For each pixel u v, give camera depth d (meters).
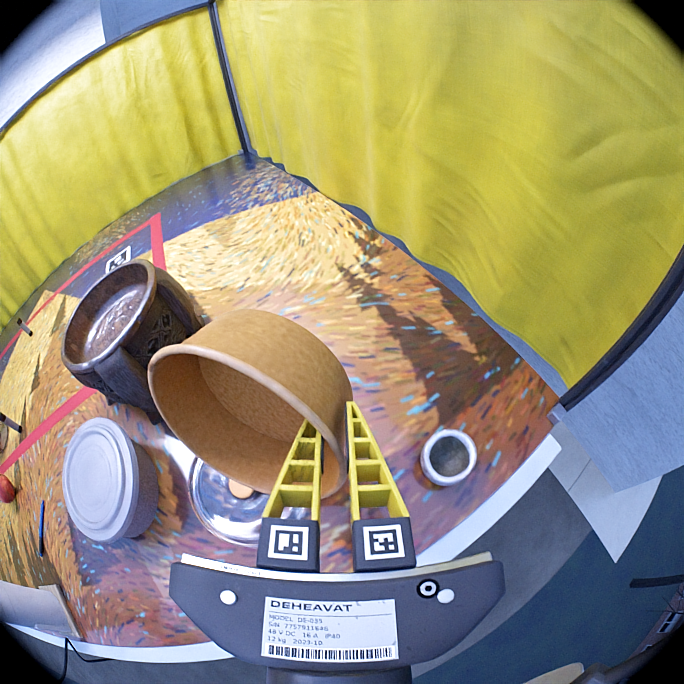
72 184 0.607
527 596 0.638
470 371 0.360
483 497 0.269
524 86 0.158
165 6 0.610
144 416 0.363
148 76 0.518
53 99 0.293
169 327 0.348
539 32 0.089
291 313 0.444
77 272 0.669
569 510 0.815
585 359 0.280
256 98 0.676
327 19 0.256
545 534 0.788
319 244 0.535
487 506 0.264
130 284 0.379
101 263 0.655
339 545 0.259
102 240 0.758
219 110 0.800
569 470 0.918
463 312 0.415
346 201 0.608
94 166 0.629
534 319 0.337
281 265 0.511
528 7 0.070
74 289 0.611
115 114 0.549
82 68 0.288
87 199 0.702
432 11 0.145
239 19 0.403
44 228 0.623
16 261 0.576
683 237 0.097
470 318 0.407
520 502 0.899
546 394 0.325
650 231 0.134
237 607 0.060
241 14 0.374
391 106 0.323
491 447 0.301
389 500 0.118
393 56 0.249
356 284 0.465
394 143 0.374
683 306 0.358
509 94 0.182
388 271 0.476
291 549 0.088
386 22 0.202
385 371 0.374
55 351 0.473
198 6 0.353
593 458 0.902
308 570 0.083
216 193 0.754
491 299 0.384
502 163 0.253
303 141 0.606
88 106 0.440
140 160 0.749
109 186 0.731
